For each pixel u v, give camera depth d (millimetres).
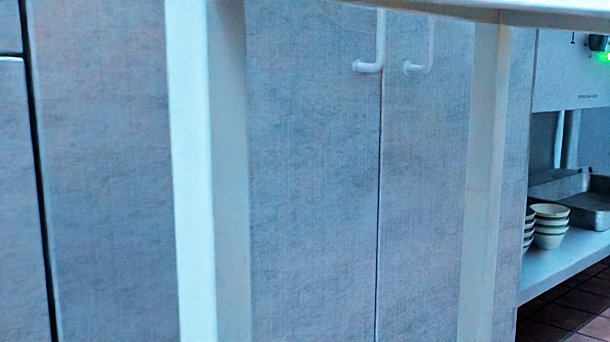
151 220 619
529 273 1489
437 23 929
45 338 557
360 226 868
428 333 1052
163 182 622
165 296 645
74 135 547
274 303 766
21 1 505
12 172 514
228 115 399
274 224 745
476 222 741
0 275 520
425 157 961
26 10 505
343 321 874
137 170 599
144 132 598
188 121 391
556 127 2822
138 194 603
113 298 601
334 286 847
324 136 785
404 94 896
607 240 1812
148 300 631
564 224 1657
